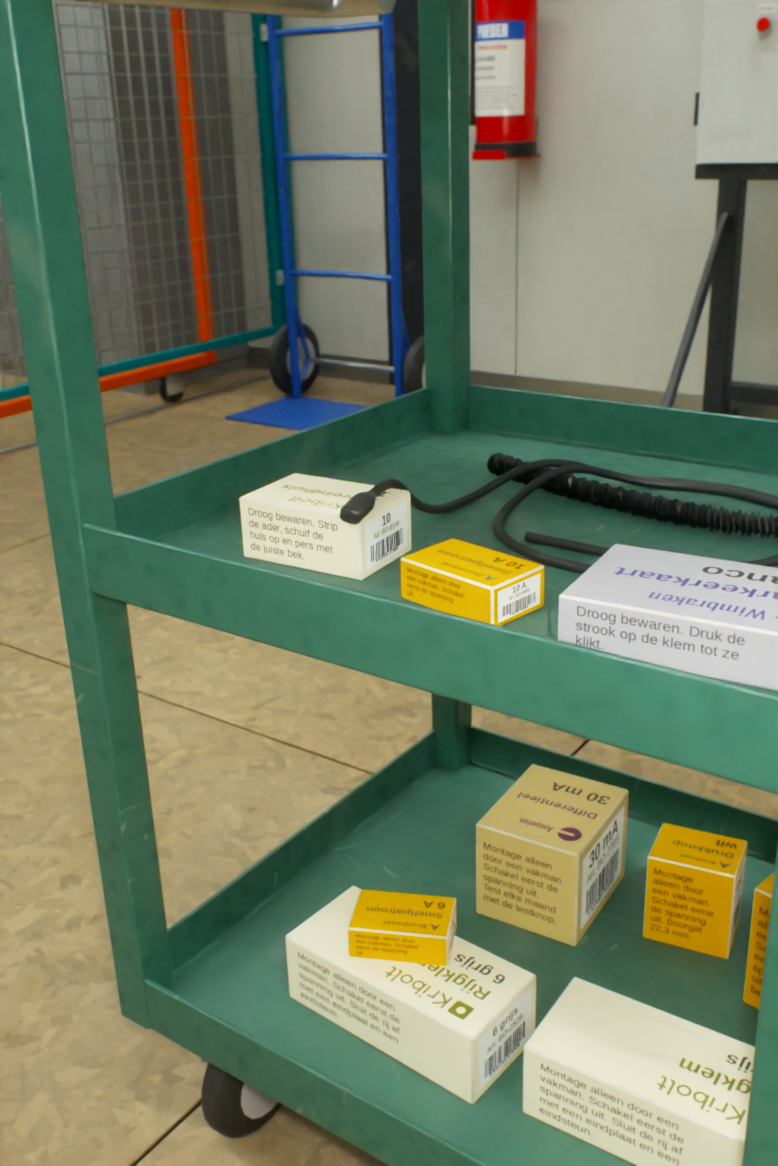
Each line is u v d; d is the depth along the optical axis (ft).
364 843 3.376
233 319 11.716
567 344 9.867
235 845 4.129
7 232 2.102
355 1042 2.652
